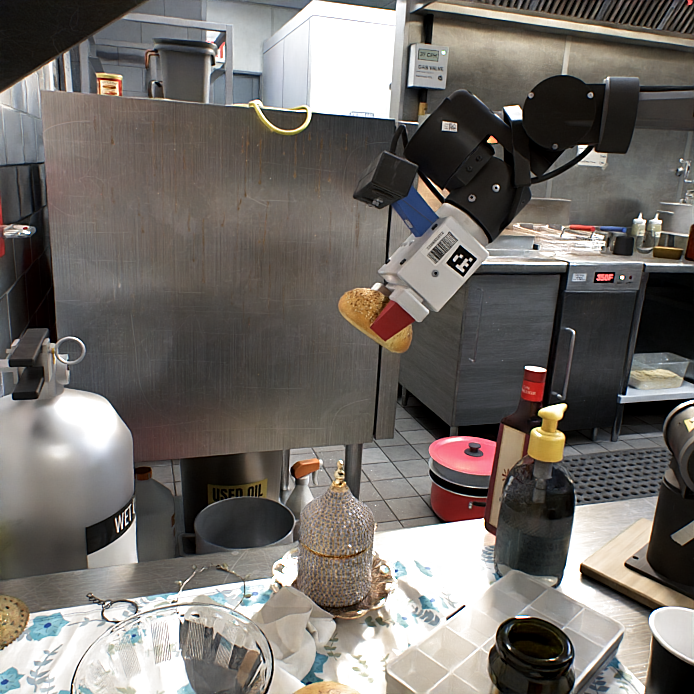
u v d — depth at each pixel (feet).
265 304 4.039
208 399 4.094
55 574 1.834
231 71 7.787
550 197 12.281
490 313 9.243
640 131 12.492
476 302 9.124
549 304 9.510
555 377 9.821
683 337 11.670
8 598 1.710
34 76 4.924
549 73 11.590
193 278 3.860
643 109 1.631
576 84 1.632
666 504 1.879
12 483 2.026
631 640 1.699
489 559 2.011
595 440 10.708
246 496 5.562
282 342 4.142
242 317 4.017
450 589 1.857
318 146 3.875
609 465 9.725
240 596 1.777
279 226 3.933
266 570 1.904
